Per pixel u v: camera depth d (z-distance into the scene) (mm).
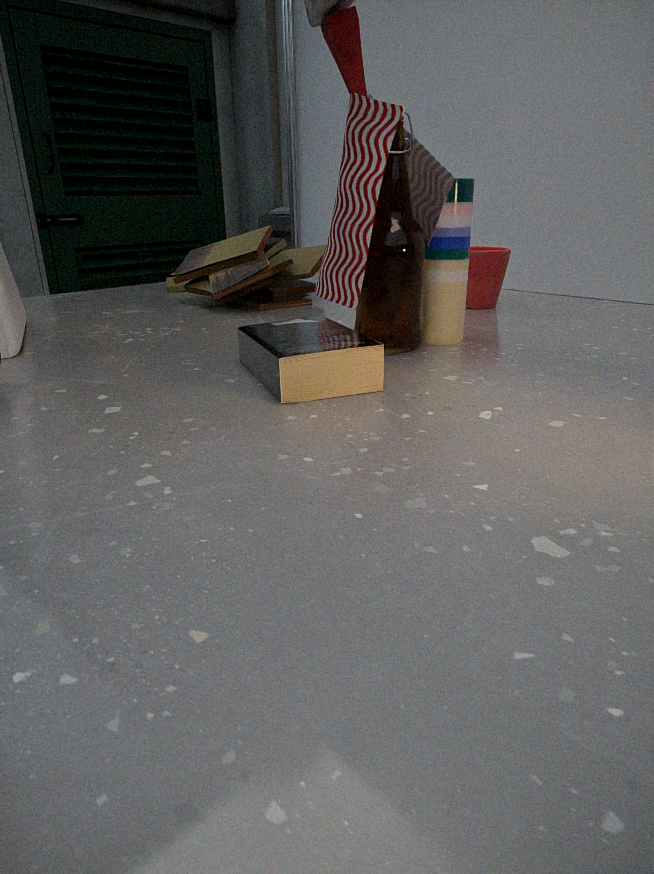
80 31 2038
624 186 1009
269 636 263
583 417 514
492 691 232
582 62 1004
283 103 2359
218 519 360
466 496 382
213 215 2580
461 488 393
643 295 1033
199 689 235
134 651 255
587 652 251
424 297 759
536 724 217
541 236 1137
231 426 507
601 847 176
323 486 399
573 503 372
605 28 966
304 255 1111
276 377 560
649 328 848
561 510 364
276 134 2413
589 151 1034
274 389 574
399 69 1263
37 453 458
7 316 734
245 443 471
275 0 2244
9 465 438
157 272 2468
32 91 1985
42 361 723
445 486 396
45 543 337
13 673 244
